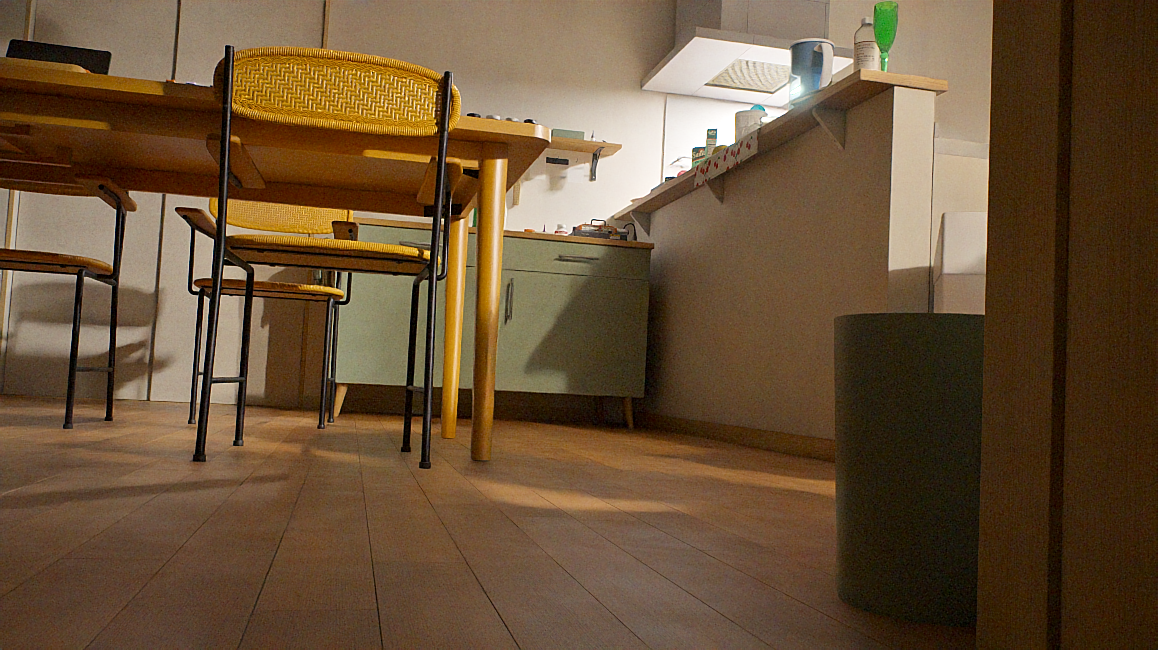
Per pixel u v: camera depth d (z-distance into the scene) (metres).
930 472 0.764
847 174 2.597
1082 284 0.532
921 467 0.767
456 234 2.716
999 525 0.638
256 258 2.035
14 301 3.993
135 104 1.910
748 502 1.534
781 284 2.955
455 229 2.716
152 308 4.116
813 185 2.788
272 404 4.183
